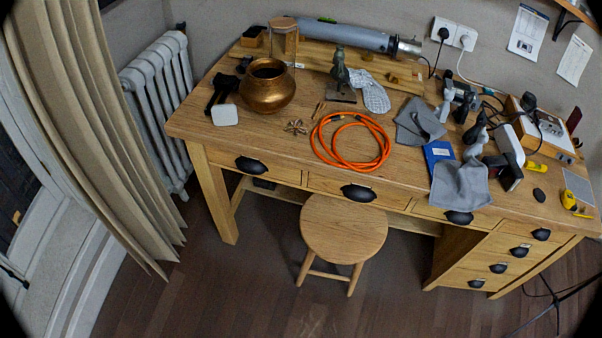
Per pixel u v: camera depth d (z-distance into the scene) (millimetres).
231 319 1144
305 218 989
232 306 1185
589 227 574
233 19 1133
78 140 643
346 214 1006
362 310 1193
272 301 1213
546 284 1062
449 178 675
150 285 1203
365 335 1114
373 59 964
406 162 725
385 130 794
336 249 921
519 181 631
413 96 903
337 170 710
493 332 1051
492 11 782
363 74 864
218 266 1305
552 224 613
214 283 1249
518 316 1081
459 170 636
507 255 856
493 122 843
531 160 752
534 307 1094
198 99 852
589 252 1250
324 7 1001
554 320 1002
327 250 917
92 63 582
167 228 1160
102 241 1113
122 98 741
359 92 897
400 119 817
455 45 909
